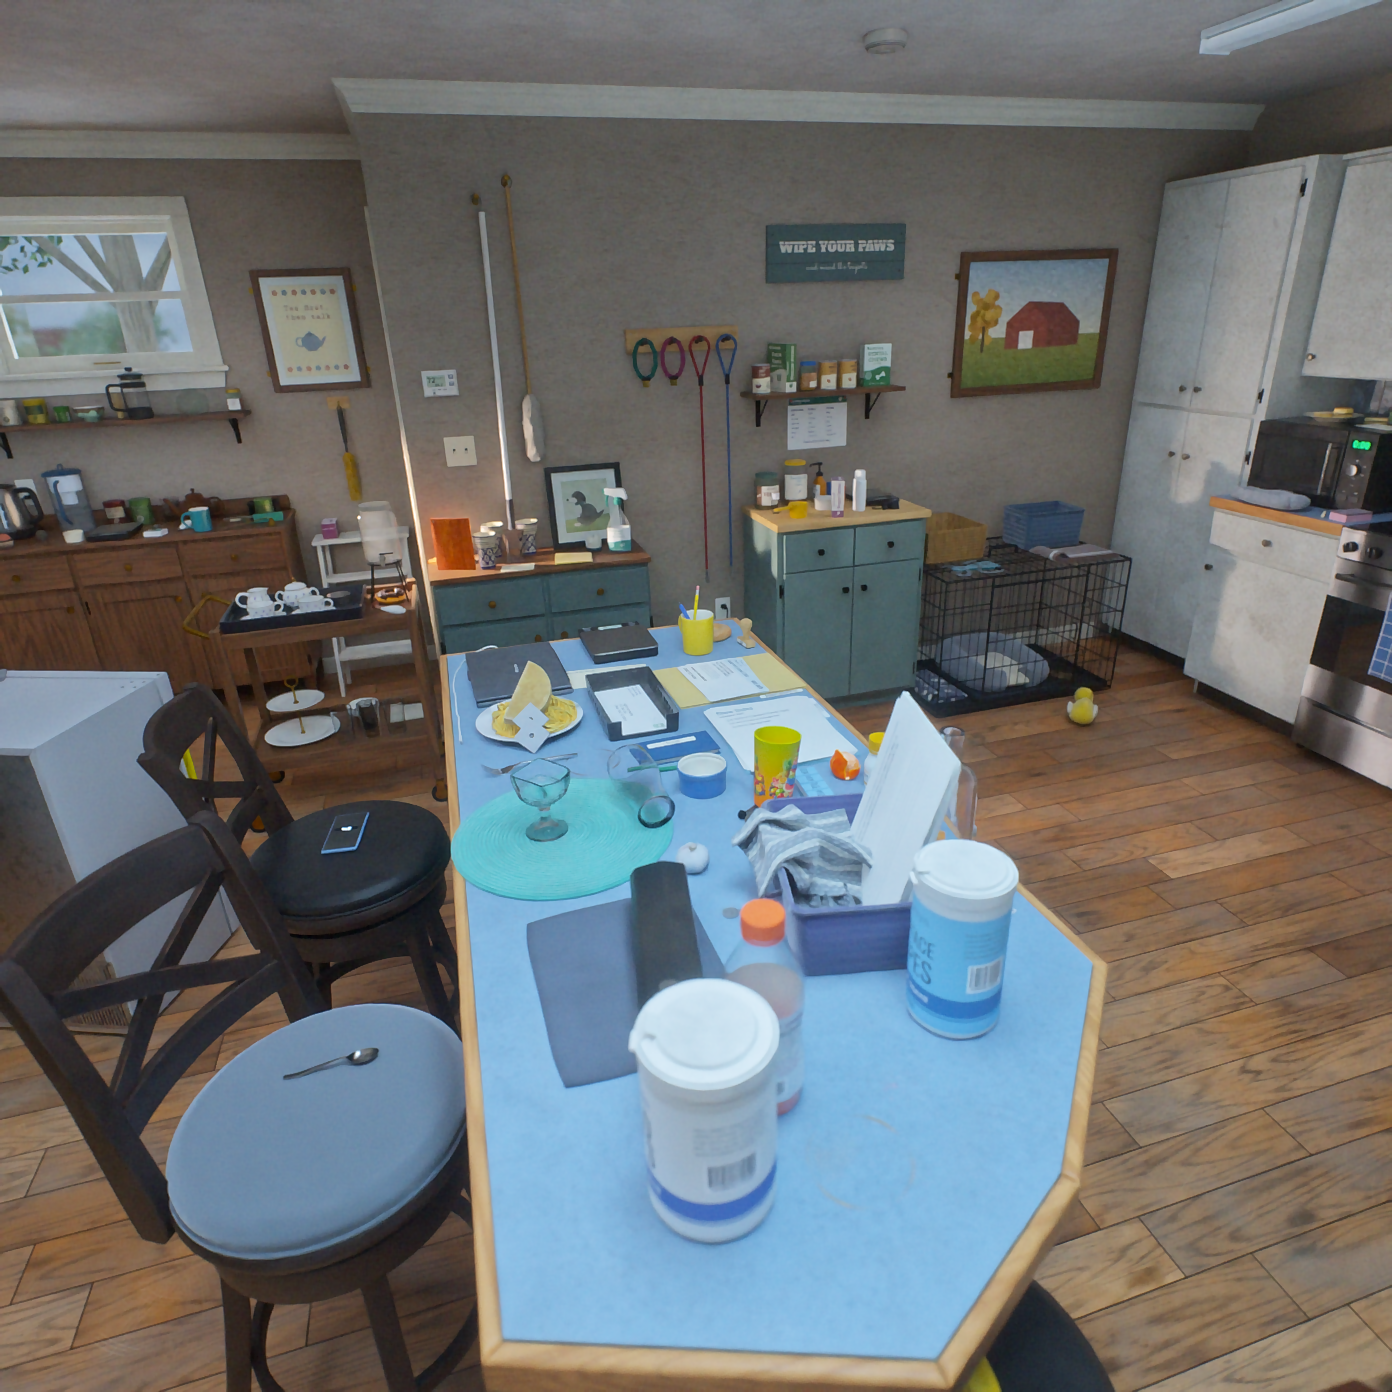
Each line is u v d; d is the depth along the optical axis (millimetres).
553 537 3674
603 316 3482
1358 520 3206
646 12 2403
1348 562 3154
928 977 997
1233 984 2348
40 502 4022
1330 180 3307
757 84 3219
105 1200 1876
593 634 2253
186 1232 1148
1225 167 4004
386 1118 1254
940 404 4032
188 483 4164
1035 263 3900
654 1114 764
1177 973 2393
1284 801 3178
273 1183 1166
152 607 3929
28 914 2165
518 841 1424
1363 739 3198
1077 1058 983
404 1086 1305
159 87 2966
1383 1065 2087
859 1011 1060
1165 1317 1590
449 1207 1294
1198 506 3980
